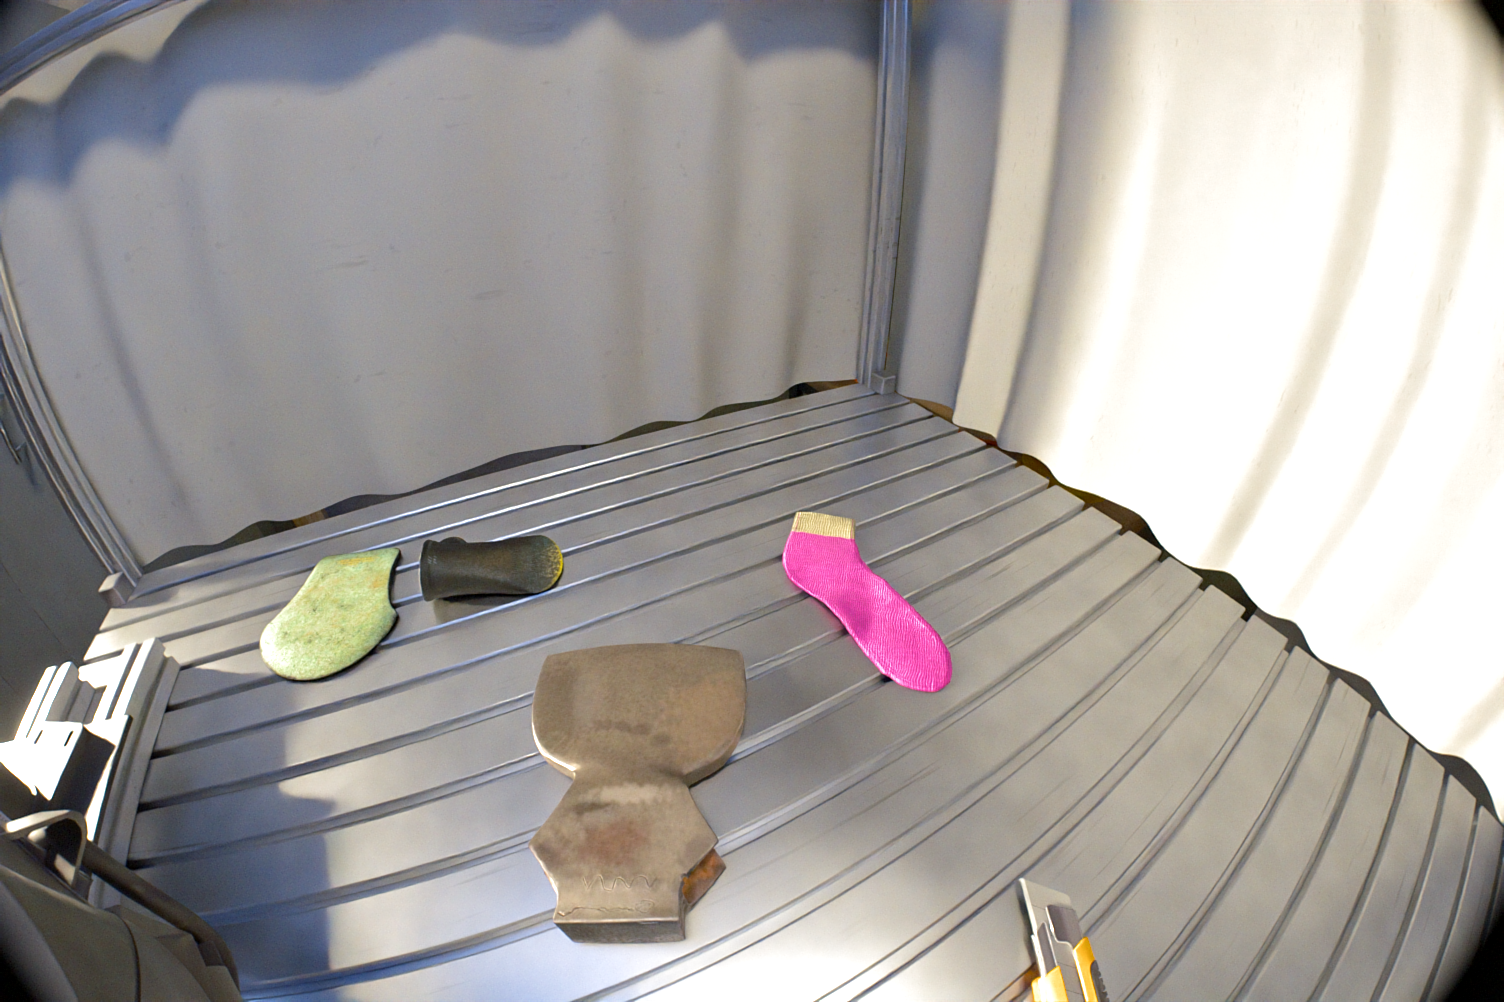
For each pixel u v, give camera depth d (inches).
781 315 26.86
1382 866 5.97
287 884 8.03
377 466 20.93
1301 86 8.65
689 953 8.06
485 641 14.73
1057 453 21.60
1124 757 11.14
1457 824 5.41
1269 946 6.10
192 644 13.53
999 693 12.82
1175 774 10.05
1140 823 9.24
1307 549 12.33
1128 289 16.27
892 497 20.74
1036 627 14.65
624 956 7.95
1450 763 7.79
